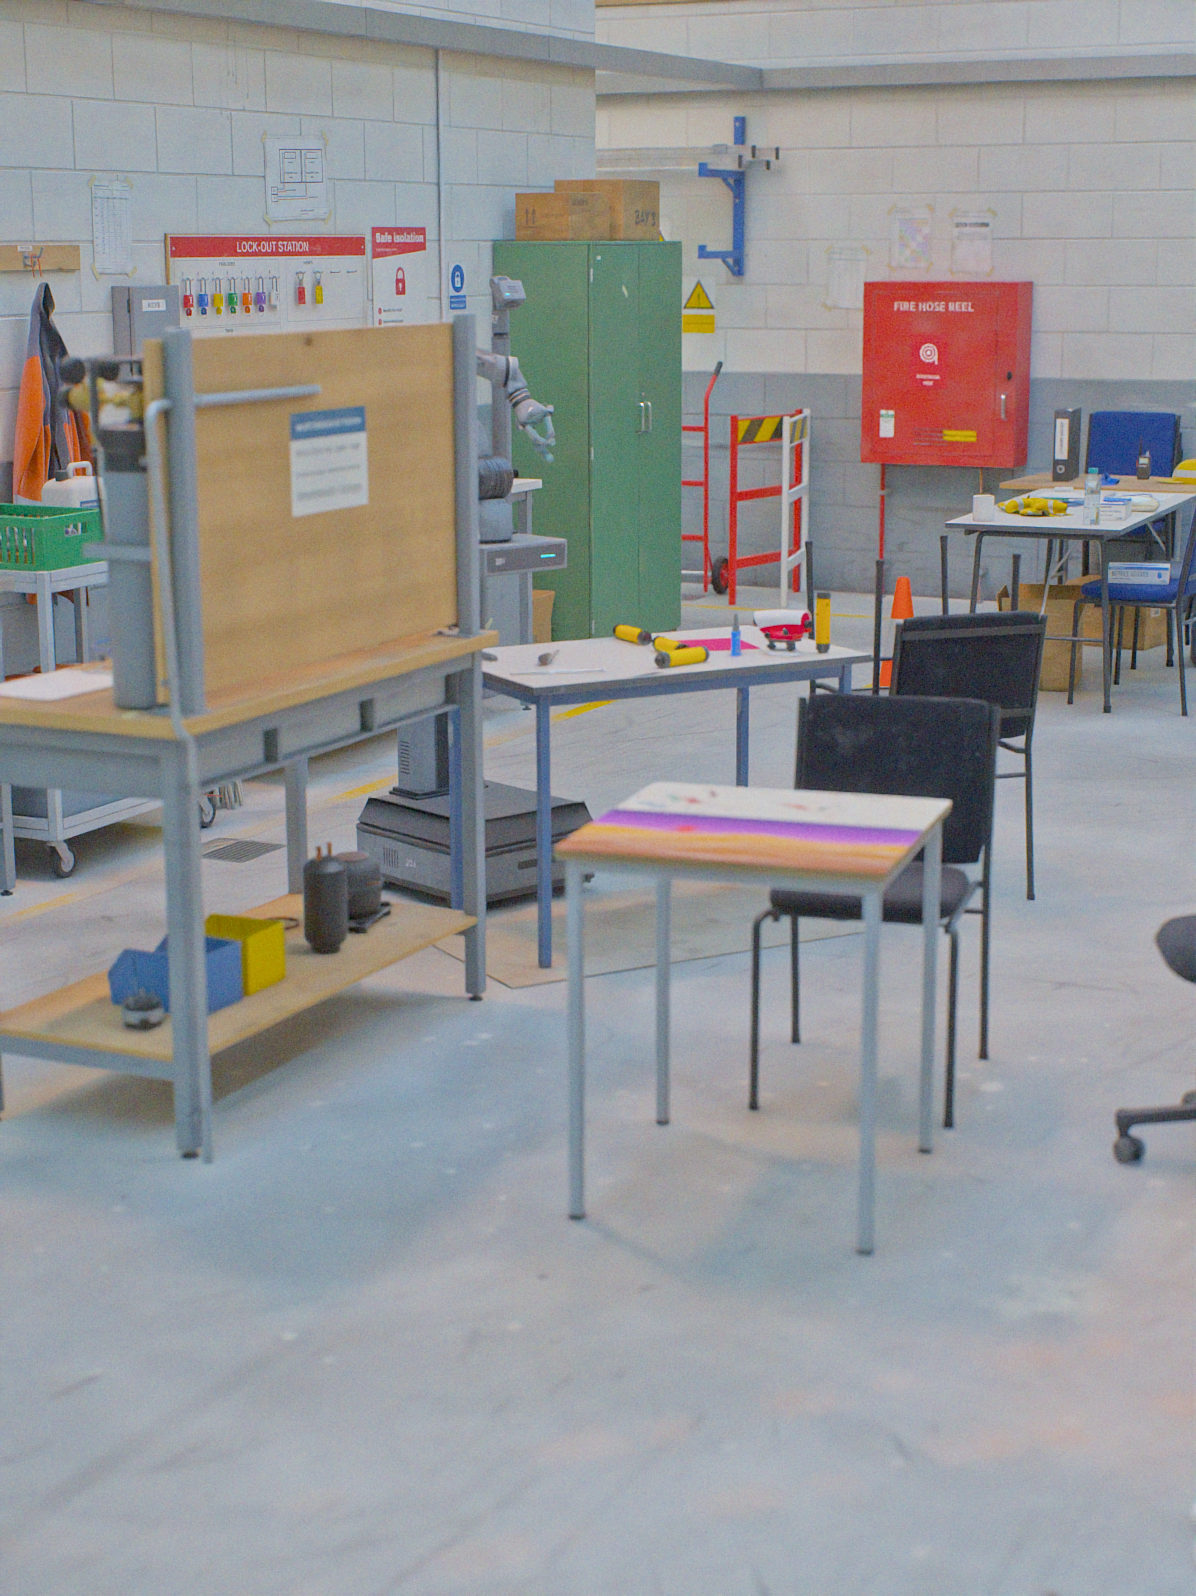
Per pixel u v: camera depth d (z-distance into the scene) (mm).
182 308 8717
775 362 13199
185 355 4784
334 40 9446
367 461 5486
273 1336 4270
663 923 5194
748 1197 4883
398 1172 5021
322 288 9500
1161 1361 4162
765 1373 4123
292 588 5264
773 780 8659
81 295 8239
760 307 13176
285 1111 5377
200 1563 3537
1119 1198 4870
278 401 5154
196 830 4926
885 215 12789
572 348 10599
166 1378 4114
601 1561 3538
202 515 4950
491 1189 4929
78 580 7233
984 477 12829
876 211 12805
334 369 5333
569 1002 4687
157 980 5333
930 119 12592
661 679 6368
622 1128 5266
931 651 6807
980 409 12522
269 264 9169
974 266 12637
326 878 5717
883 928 6790
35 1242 4676
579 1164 4750
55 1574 3509
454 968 6431
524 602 9873
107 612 8517
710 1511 3676
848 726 5616
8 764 5146
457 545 5872
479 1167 5047
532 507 10827
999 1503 3696
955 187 12603
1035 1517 3655
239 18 8719
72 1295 4440
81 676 5358
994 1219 4768
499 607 10214
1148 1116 5043
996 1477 3774
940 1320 4323
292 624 5277
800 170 12938
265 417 5117
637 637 6815
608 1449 3866
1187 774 8730
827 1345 4227
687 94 13123
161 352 4782
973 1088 5506
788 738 9389
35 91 7941
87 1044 5153
